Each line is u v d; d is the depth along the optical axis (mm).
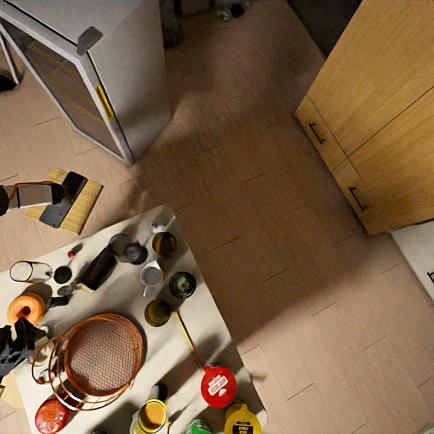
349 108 1420
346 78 1359
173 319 837
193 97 1904
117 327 816
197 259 1607
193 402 782
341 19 2263
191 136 1819
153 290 854
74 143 1727
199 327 838
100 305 828
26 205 640
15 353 491
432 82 1017
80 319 812
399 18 1030
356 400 1485
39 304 783
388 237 1763
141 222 908
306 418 1438
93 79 1000
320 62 2103
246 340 1513
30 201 655
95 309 823
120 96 1198
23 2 936
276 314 1566
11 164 1651
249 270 1619
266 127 1896
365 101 1314
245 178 1775
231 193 1738
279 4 2226
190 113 1866
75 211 879
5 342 506
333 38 2197
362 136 1419
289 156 1851
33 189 668
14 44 1103
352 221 1768
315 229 1728
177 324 835
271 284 1609
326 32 2207
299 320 1569
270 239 1682
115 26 947
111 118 1234
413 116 1133
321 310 1599
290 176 1811
